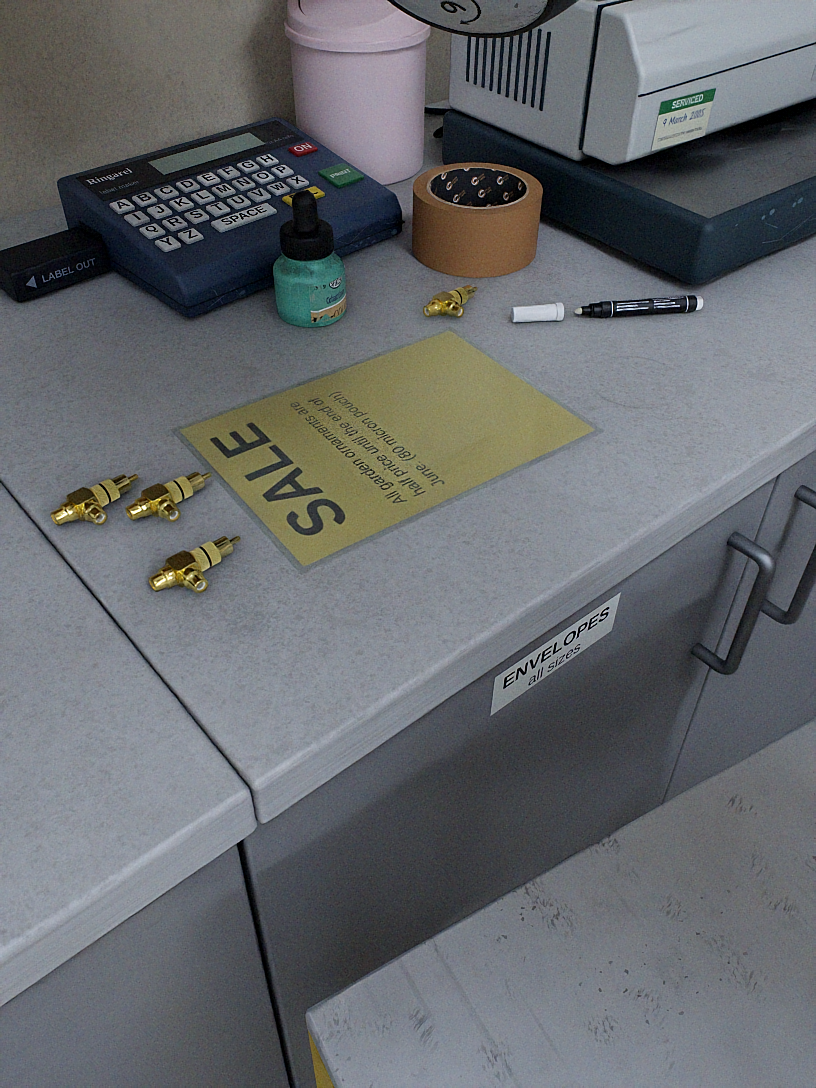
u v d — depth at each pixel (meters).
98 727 0.404
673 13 0.668
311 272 0.633
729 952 0.377
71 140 0.808
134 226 0.671
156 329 0.653
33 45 0.752
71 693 0.418
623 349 0.639
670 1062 0.347
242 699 0.416
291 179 0.735
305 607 0.458
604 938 0.381
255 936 0.511
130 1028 0.473
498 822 0.665
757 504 0.662
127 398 0.590
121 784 0.384
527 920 0.386
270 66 0.890
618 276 0.717
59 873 0.355
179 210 0.690
